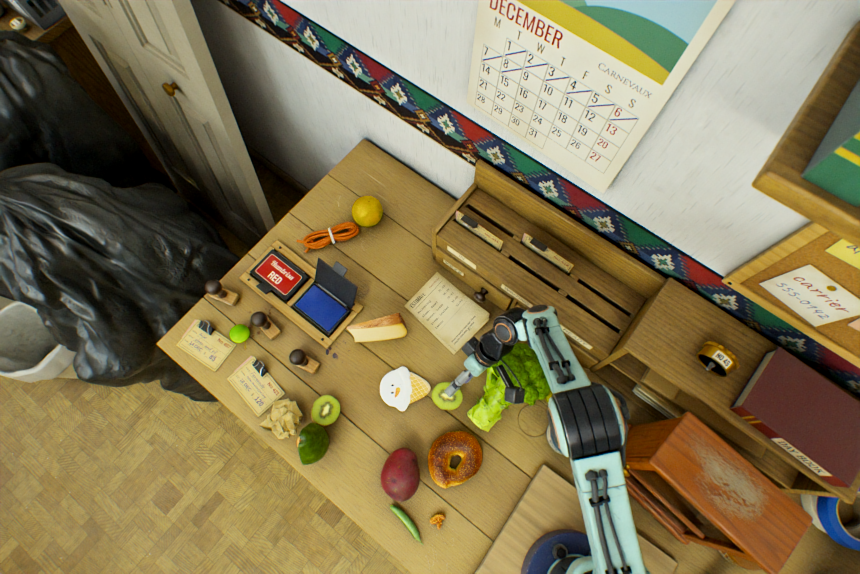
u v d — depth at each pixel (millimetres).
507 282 885
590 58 571
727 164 572
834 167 305
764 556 616
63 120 1142
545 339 611
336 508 1553
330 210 1083
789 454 701
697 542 783
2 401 1666
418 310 1000
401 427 921
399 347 975
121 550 1509
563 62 601
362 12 792
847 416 690
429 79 818
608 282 886
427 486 885
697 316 774
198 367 959
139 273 1035
